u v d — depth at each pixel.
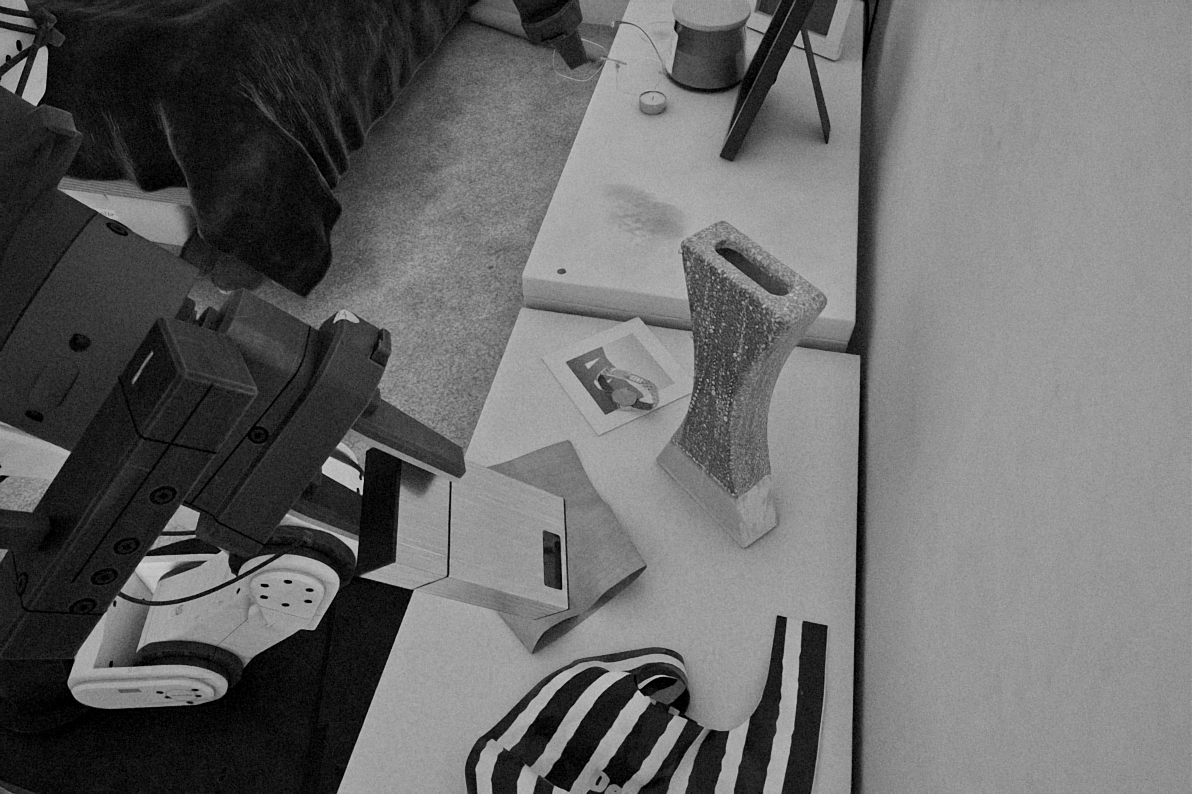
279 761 1.261
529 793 0.649
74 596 0.283
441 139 2.566
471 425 1.873
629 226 1.093
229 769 1.254
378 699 0.749
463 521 0.420
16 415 0.320
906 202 0.916
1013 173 0.552
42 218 0.312
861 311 1.119
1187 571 0.289
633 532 0.853
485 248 2.248
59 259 0.311
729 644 0.778
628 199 1.128
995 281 0.555
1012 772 0.407
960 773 0.478
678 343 1.017
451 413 1.895
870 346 1.005
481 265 2.205
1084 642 0.355
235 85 1.800
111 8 1.811
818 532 0.851
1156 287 0.340
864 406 0.983
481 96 2.715
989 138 0.623
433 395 1.929
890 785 0.621
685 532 0.852
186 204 2.005
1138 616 0.315
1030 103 0.539
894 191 1.005
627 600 0.806
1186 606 0.286
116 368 0.317
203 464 0.277
